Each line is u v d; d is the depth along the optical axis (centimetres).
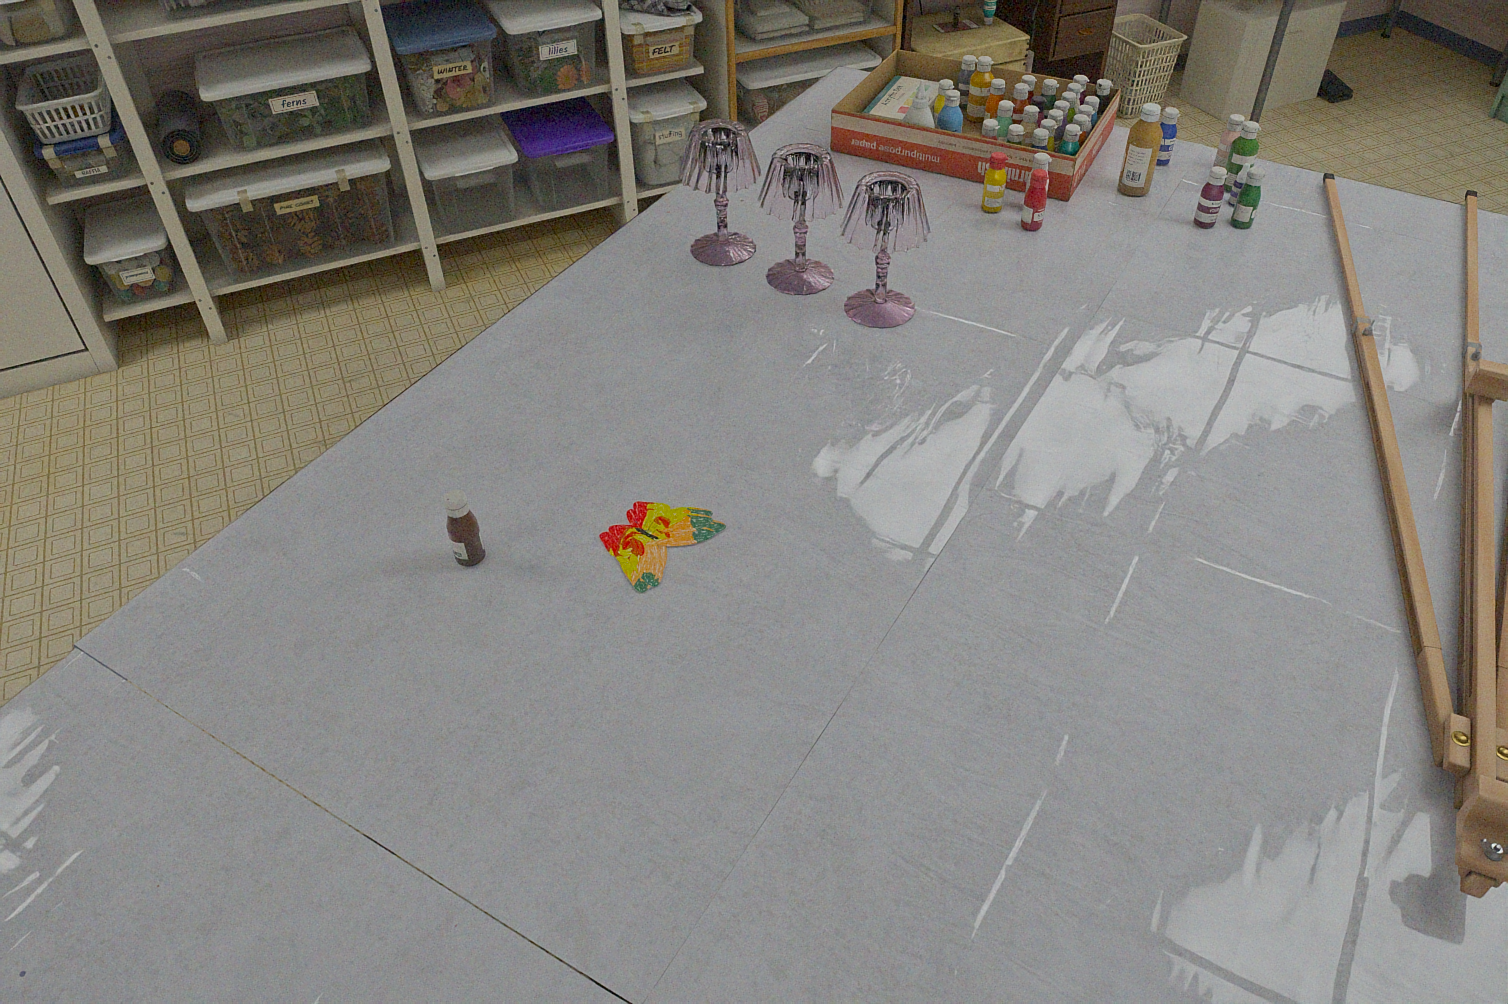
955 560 127.2
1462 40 420.6
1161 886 97.5
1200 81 382.7
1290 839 100.5
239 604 124.2
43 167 267.0
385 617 122.4
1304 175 194.6
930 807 103.9
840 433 144.3
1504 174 349.5
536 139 298.8
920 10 340.9
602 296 169.2
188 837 102.7
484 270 315.6
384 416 148.6
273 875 99.8
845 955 93.6
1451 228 180.5
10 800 105.8
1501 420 143.9
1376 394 144.1
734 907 96.9
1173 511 132.5
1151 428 143.9
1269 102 384.4
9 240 253.8
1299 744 108.0
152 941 95.2
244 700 114.3
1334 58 419.9
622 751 109.1
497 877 99.3
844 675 115.3
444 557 129.1
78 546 236.4
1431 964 91.6
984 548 128.5
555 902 97.5
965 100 213.6
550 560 128.4
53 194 254.2
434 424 147.2
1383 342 157.2
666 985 91.8
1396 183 345.5
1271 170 196.1
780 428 145.2
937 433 143.9
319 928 96.0
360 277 314.3
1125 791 104.7
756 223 184.7
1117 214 185.1
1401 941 93.2
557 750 109.3
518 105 286.1
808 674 115.6
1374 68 412.6
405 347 288.4
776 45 300.9
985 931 94.9
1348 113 383.6
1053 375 152.2
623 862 100.3
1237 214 179.6
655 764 107.9
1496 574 123.9
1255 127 182.4
